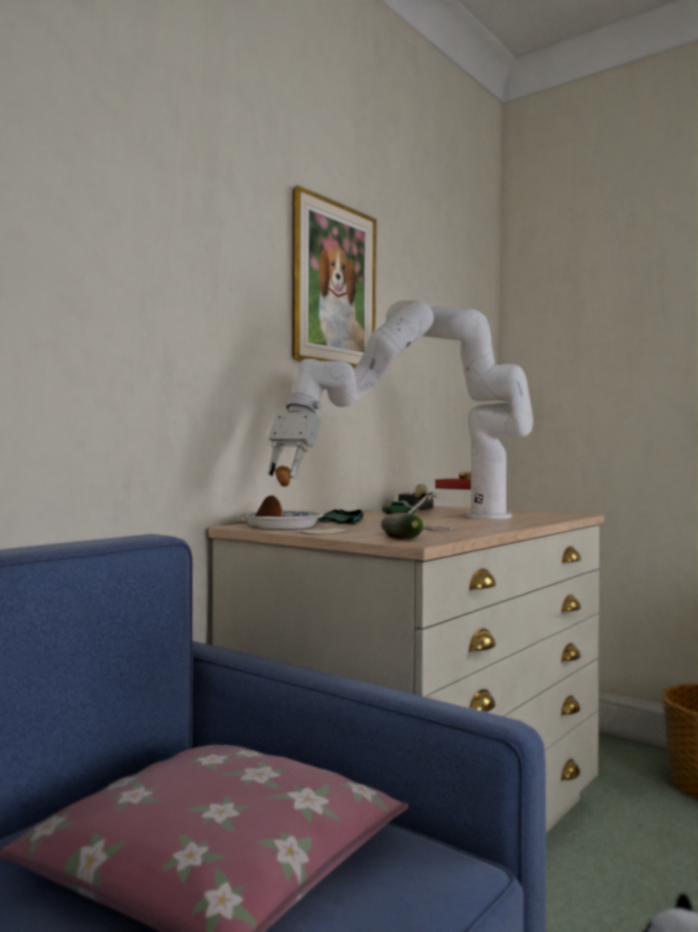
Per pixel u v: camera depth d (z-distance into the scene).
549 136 2.836
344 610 1.514
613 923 1.632
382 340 1.816
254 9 1.875
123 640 1.344
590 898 1.719
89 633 1.293
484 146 2.843
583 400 2.766
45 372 1.447
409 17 2.409
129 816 0.987
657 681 2.621
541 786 1.127
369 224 2.238
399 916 0.939
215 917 0.827
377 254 2.307
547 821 1.880
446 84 2.613
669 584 2.591
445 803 1.166
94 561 1.305
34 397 1.430
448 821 1.163
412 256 2.464
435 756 1.175
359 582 1.489
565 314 2.805
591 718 2.121
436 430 2.605
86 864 0.934
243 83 1.849
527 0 2.464
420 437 2.523
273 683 1.406
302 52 2.019
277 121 1.946
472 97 2.761
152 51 1.635
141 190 1.616
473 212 2.786
